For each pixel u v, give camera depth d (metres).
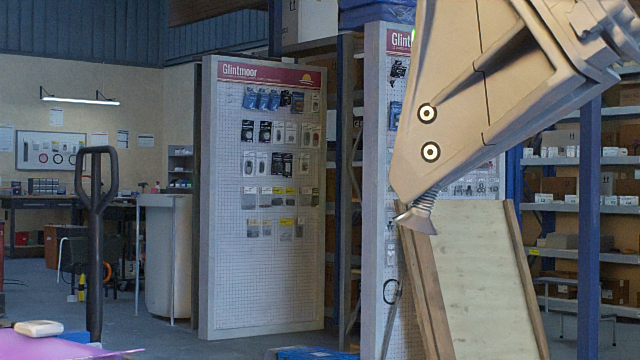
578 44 0.290
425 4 0.324
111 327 6.999
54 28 14.322
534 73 0.315
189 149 14.588
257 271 6.735
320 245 7.031
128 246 10.318
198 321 6.939
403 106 0.337
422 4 0.324
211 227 6.474
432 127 0.333
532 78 0.315
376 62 5.088
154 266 7.452
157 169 15.357
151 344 6.271
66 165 14.409
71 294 8.691
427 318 4.952
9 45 13.916
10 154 13.928
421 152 0.335
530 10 0.299
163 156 15.374
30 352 0.448
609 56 0.302
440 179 0.332
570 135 8.344
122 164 14.991
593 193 4.975
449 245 5.252
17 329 0.469
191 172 14.527
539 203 8.307
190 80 14.671
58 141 14.256
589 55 0.289
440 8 0.331
